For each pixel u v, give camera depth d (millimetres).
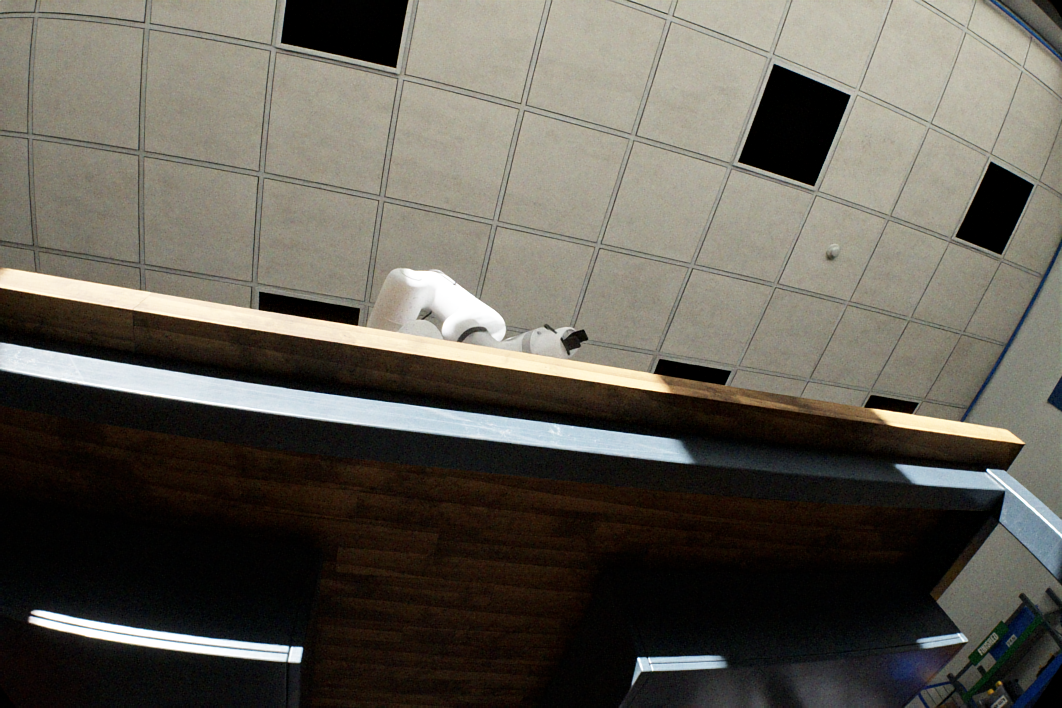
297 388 485
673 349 3396
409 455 484
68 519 496
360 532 597
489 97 2581
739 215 3046
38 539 463
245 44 2310
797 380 3665
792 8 2562
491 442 491
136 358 458
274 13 2270
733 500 661
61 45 2148
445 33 2421
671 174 2881
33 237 2517
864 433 644
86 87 2258
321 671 706
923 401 3977
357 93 2483
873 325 3551
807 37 2638
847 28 2637
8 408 467
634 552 677
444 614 681
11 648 402
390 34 2384
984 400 3981
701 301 3267
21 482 506
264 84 2400
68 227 2527
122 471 517
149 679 435
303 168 2599
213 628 449
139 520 548
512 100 2600
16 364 401
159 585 469
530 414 546
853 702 660
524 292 3072
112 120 2347
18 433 480
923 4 2617
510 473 511
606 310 3201
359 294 2936
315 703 741
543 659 759
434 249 2882
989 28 2708
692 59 2622
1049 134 3074
